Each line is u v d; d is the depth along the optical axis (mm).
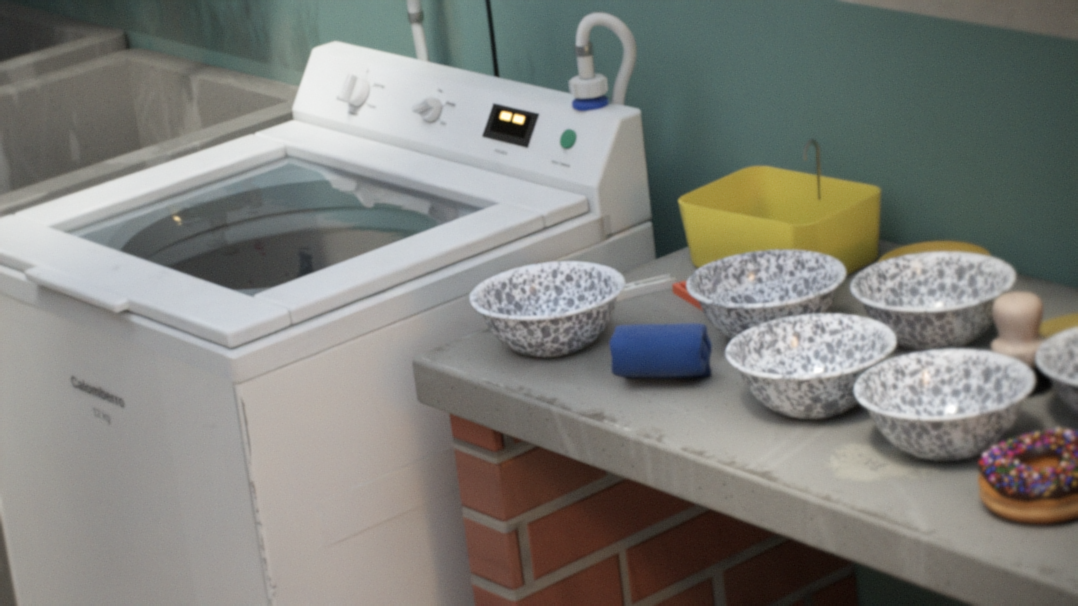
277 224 3483
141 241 3371
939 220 3040
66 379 3223
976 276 2858
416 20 3563
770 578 3226
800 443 2642
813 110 3138
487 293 2952
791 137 3178
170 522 3136
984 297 2848
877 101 3059
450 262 3087
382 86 3488
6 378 3337
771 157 3213
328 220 3481
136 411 3120
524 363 2904
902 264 2876
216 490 3036
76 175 3644
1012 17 2878
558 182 3229
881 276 2866
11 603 3724
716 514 3156
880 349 2712
